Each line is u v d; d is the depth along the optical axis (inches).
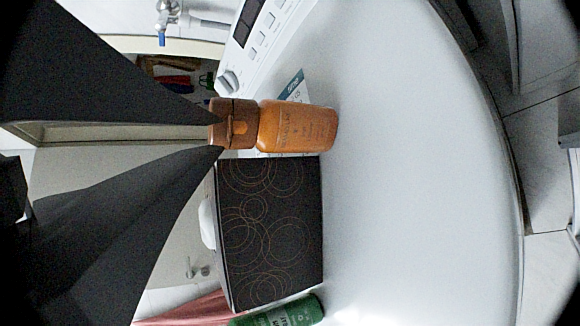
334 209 5.45
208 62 114.74
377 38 4.00
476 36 21.16
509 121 18.94
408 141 3.56
